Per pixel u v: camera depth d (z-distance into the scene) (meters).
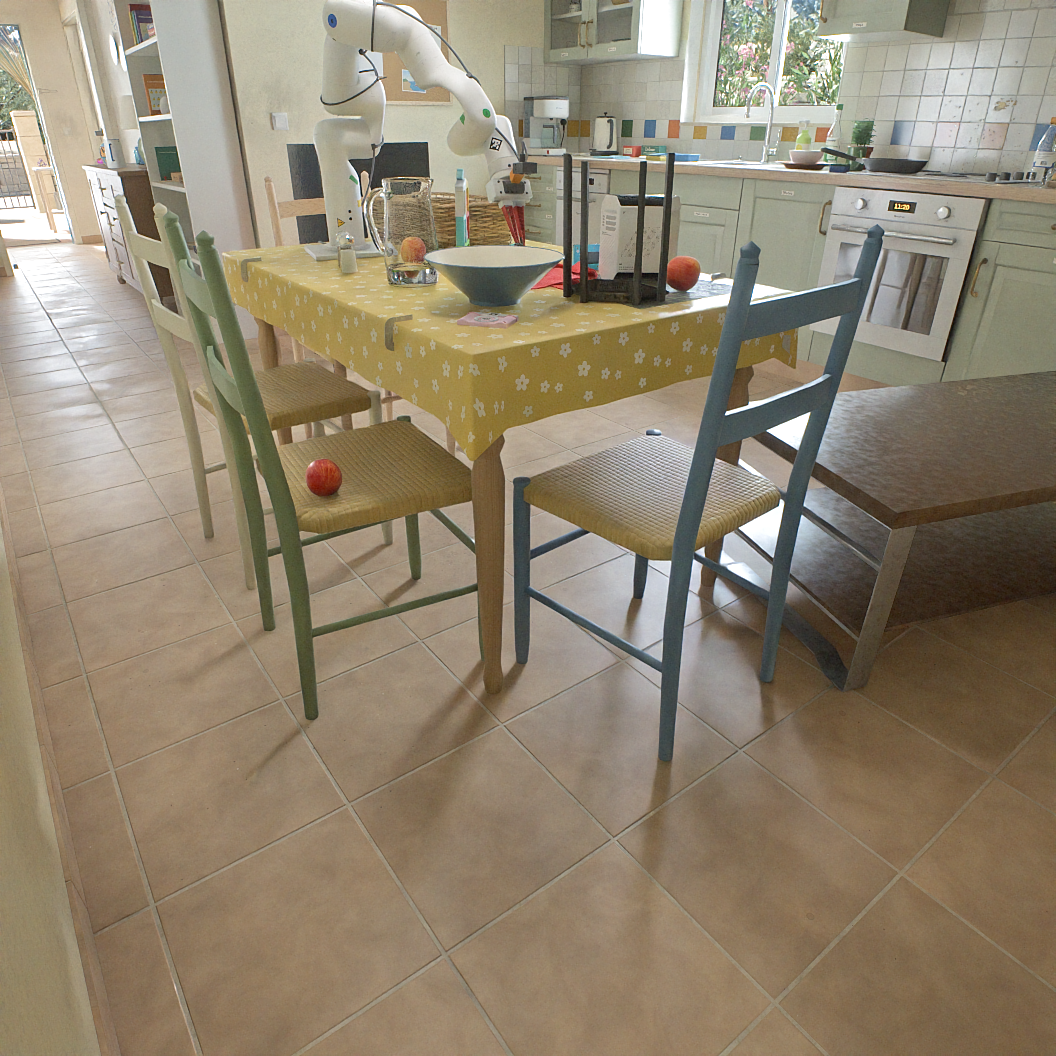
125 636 1.672
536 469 2.496
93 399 3.145
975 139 2.911
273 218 2.247
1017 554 1.696
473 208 1.866
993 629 1.702
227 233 3.748
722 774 1.321
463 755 1.361
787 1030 0.935
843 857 1.165
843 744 1.384
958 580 1.597
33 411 3.015
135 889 1.109
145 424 2.874
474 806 1.258
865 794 1.278
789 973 1.001
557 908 1.091
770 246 3.219
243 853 1.170
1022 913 1.073
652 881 1.132
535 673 1.567
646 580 1.794
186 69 3.341
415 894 1.110
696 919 1.074
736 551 2.019
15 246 7.537
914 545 1.732
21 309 4.783
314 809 1.249
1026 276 2.444
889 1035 0.926
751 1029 0.938
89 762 1.335
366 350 1.349
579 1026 0.942
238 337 1.055
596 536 2.090
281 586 1.859
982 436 1.611
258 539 1.571
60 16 6.691
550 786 1.297
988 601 1.525
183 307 1.484
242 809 1.247
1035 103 2.705
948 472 1.439
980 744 1.380
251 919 1.070
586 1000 0.971
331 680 1.544
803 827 1.218
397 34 1.490
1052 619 1.736
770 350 1.503
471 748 1.376
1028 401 1.828
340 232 1.671
